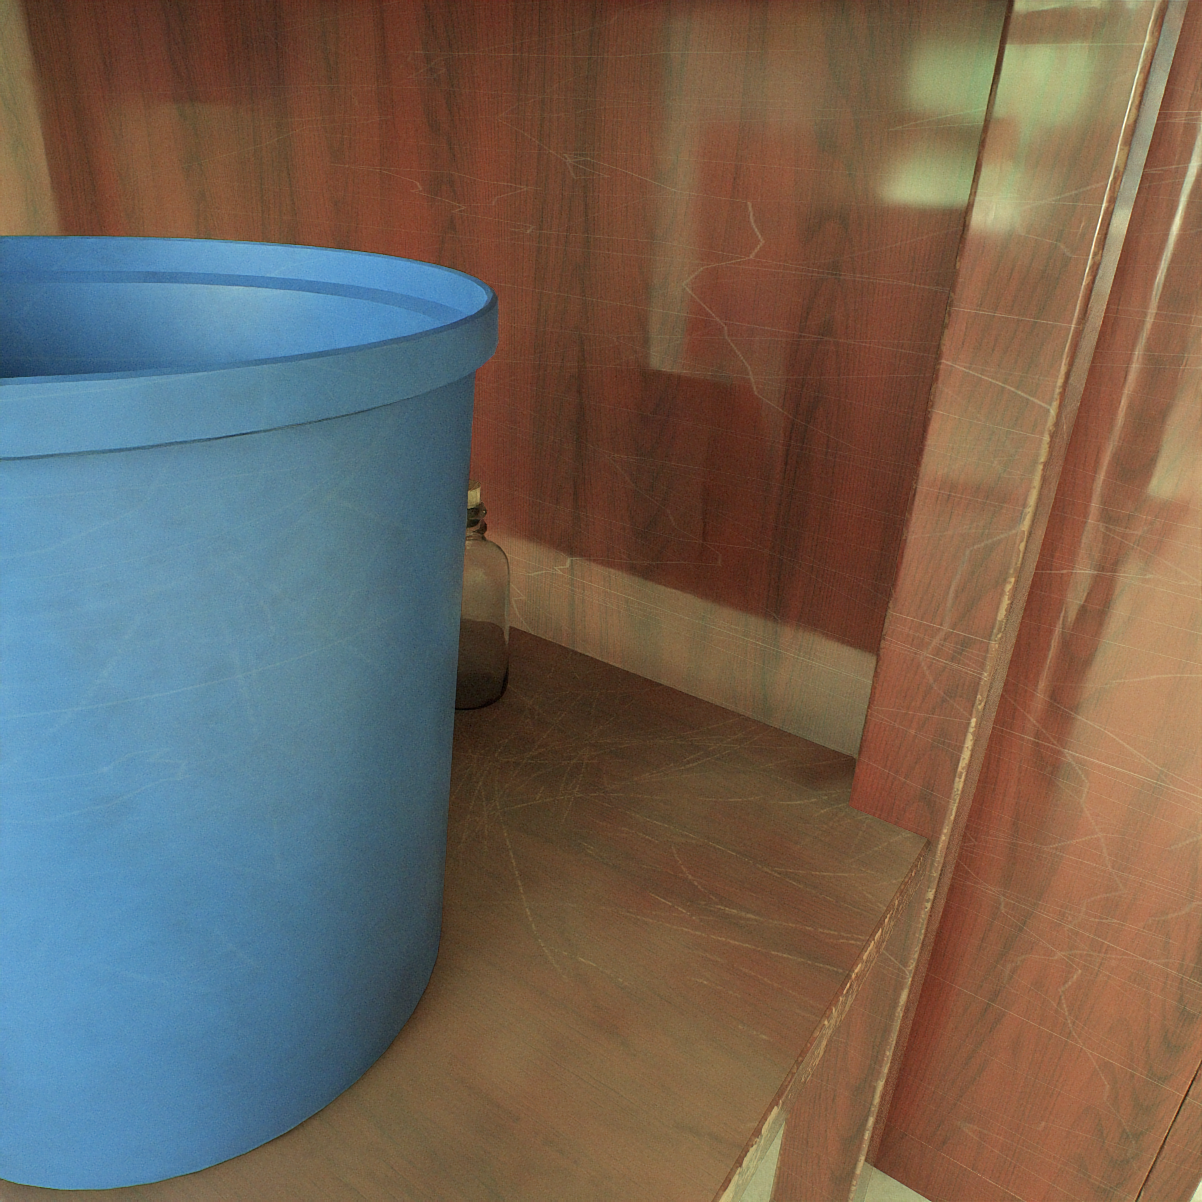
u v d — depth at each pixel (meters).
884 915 0.325
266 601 0.171
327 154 0.553
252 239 0.615
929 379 0.401
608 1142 0.246
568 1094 0.258
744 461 0.465
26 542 0.145
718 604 0.503
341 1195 0.231
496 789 0.377
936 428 0.308
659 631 0.532
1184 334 0.345
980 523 0.310
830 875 0.341
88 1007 0.194
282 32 0.541
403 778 0.225
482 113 0.483
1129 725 0.403
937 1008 0.511
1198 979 0.423
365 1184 0.234
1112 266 0.289
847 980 0.299
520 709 0.430
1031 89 0.262
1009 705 0.430
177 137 0.623
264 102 0.568
